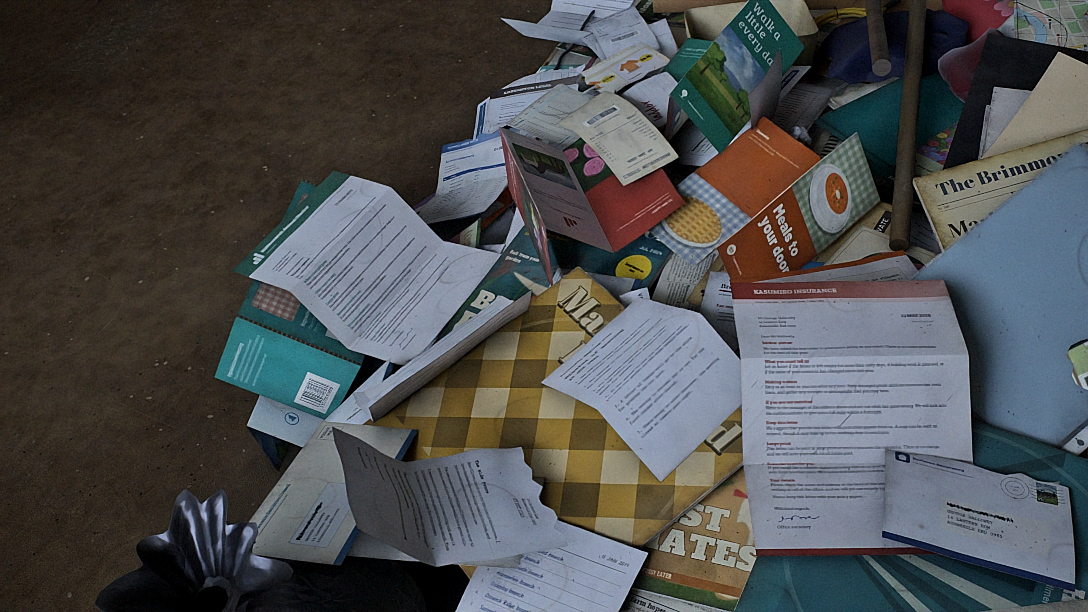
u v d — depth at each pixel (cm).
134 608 86.7
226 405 152.6
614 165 130.3
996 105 125.0
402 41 215.9
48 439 149.5
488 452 107.7
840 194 120.0
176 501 92.3
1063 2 136.3
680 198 125.8
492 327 116.9
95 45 218.7
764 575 93.2
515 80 205.2
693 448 107.4
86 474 145.2
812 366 100.9
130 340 161.9
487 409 115.4
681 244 125.5
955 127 134.3
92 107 203.8
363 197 142.4
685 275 127.8
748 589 92.4
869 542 94.0
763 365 101.0
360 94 203.8
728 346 110.4
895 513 93.7
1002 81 130.9
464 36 216.4
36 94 207.4
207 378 156.2
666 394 107.9
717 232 125.4
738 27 133.5
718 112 130.6
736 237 114.8
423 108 200.0
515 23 191.3
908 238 119.7
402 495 99.8
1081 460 99.4
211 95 205.2
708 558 101.5
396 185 184.9
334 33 218.7
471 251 142.1
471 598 102.4
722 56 131.9
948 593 91.3
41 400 154.4
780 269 119.5
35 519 140.5
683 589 100.0
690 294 123.7
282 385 138.4
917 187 118.1
